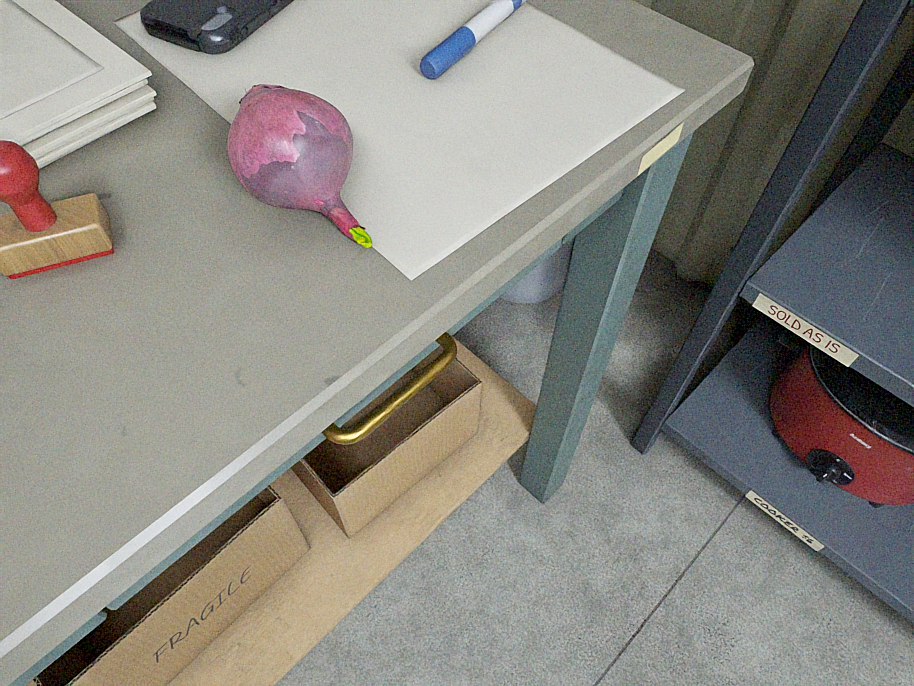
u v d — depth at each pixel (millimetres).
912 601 982
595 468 1247
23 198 351
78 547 300
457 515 1194
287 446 346
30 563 295
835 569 1145
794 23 1009
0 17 485
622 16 548
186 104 478
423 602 1109
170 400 342
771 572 1142
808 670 1056
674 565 1147
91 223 376
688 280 1496
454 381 1003
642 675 1050
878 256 856
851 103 629
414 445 908
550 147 455
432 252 400
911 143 1018
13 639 280
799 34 1013
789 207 735
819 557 1157
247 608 909
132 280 387
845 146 1092
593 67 507
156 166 441
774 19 1054
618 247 644
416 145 455
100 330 367
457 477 1022
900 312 805
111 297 380
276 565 898
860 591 1125
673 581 1132
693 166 1334
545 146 455
